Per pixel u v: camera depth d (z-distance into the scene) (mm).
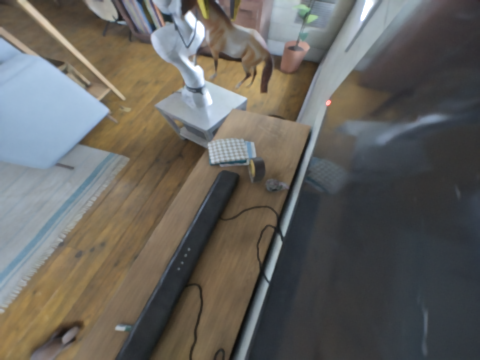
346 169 115
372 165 91
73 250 984
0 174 1146
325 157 163
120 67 1619
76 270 945
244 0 1160
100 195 1118
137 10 1460
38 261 956
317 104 879
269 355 105
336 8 1291
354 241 79
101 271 946
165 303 390
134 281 459
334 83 712
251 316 433
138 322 377
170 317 431
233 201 556
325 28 1437
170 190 1146
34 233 1007
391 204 68
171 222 524
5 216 1040
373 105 118
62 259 964
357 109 141
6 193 1096
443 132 61
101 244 1001
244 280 468
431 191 56
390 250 60
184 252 434
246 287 462
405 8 138
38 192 1105
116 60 1657
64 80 898
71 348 816
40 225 1025
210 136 906
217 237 510
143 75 1585
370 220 75
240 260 488
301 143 656
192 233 453
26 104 803
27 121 832
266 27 1450
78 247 991
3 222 1026
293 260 131
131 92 1494
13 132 804
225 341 415
